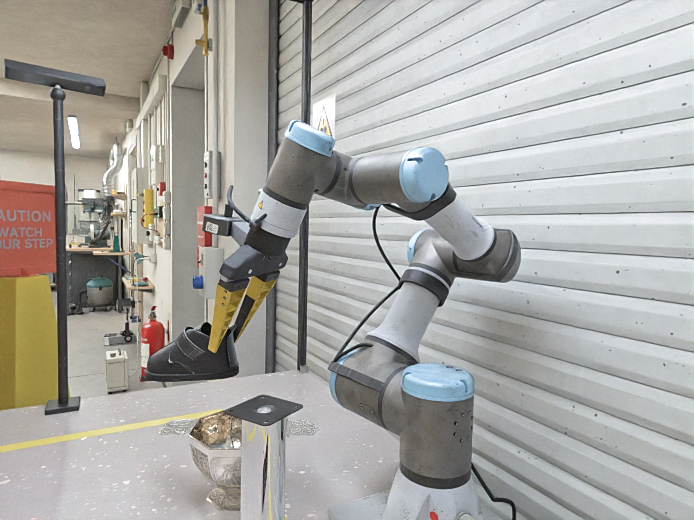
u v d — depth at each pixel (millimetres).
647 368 583
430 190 519
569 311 675
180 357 631
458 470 544
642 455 590
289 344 1628
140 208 3760
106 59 3374
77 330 5023
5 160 7909
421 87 974
